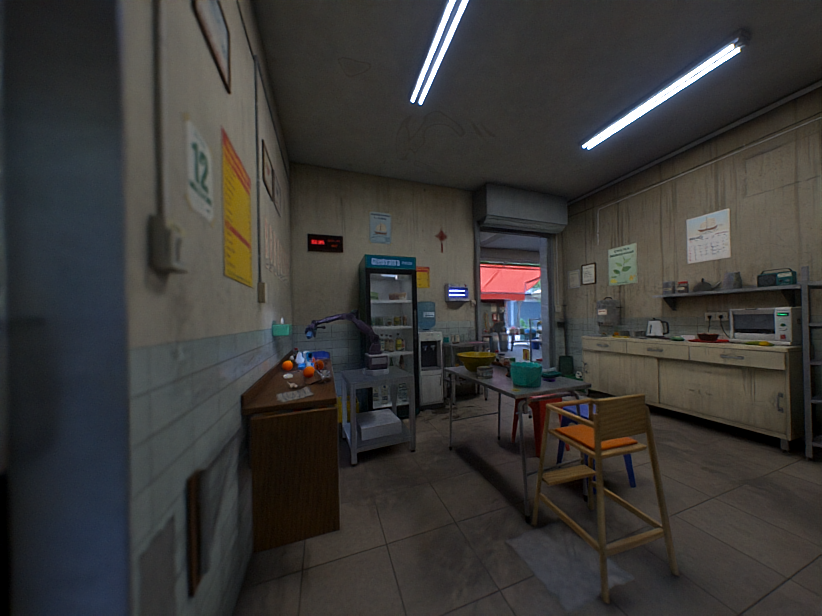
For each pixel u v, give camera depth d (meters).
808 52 1.981
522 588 1.129
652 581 1.147
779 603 1.050
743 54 1.986
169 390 0.662
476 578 1.177
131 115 0.549
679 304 3.120
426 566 1.239
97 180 0.502
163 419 0.636
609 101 2.396
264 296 1.565
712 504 1.598
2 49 0.462
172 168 0.695
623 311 3.706
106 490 0.501
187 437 0.743
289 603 1.090
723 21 1.757
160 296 0.634
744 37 1.821
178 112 0.730
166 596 0.632
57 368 0.481
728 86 2.265
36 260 0.473
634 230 3.556
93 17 0.502
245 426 1.274
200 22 0.855
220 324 0.994
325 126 2.628
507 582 1.156
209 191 0.917
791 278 2.279
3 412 0.425
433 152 3.078
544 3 1.633
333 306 3.341
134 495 0.535
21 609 0.463
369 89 2.216
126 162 0.532
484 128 2.704
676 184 3.125
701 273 2.933
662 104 2.444
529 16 1.702
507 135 2.816
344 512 1.599
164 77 0.643
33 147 0.474
